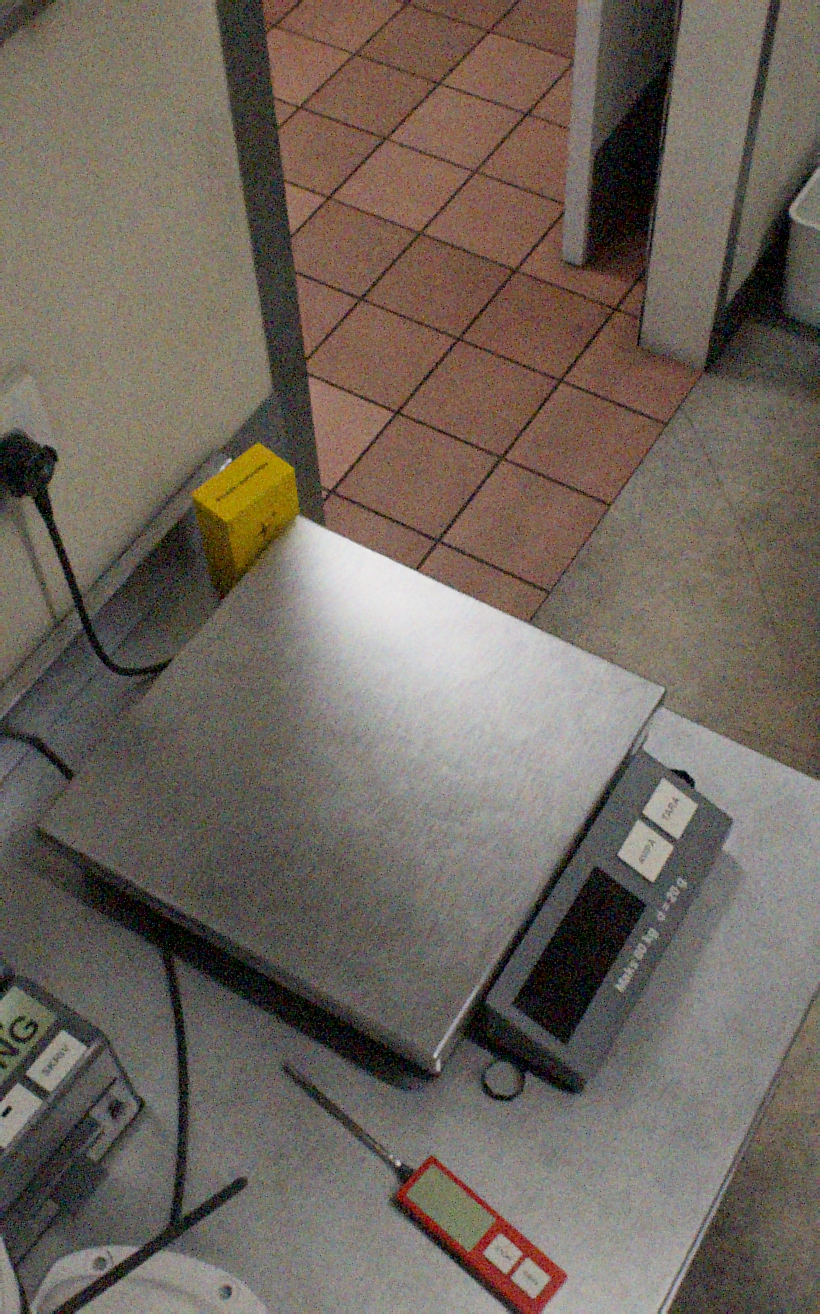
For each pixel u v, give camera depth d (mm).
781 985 1039
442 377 2612
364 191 2894
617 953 1008
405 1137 988
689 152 2284
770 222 2563
